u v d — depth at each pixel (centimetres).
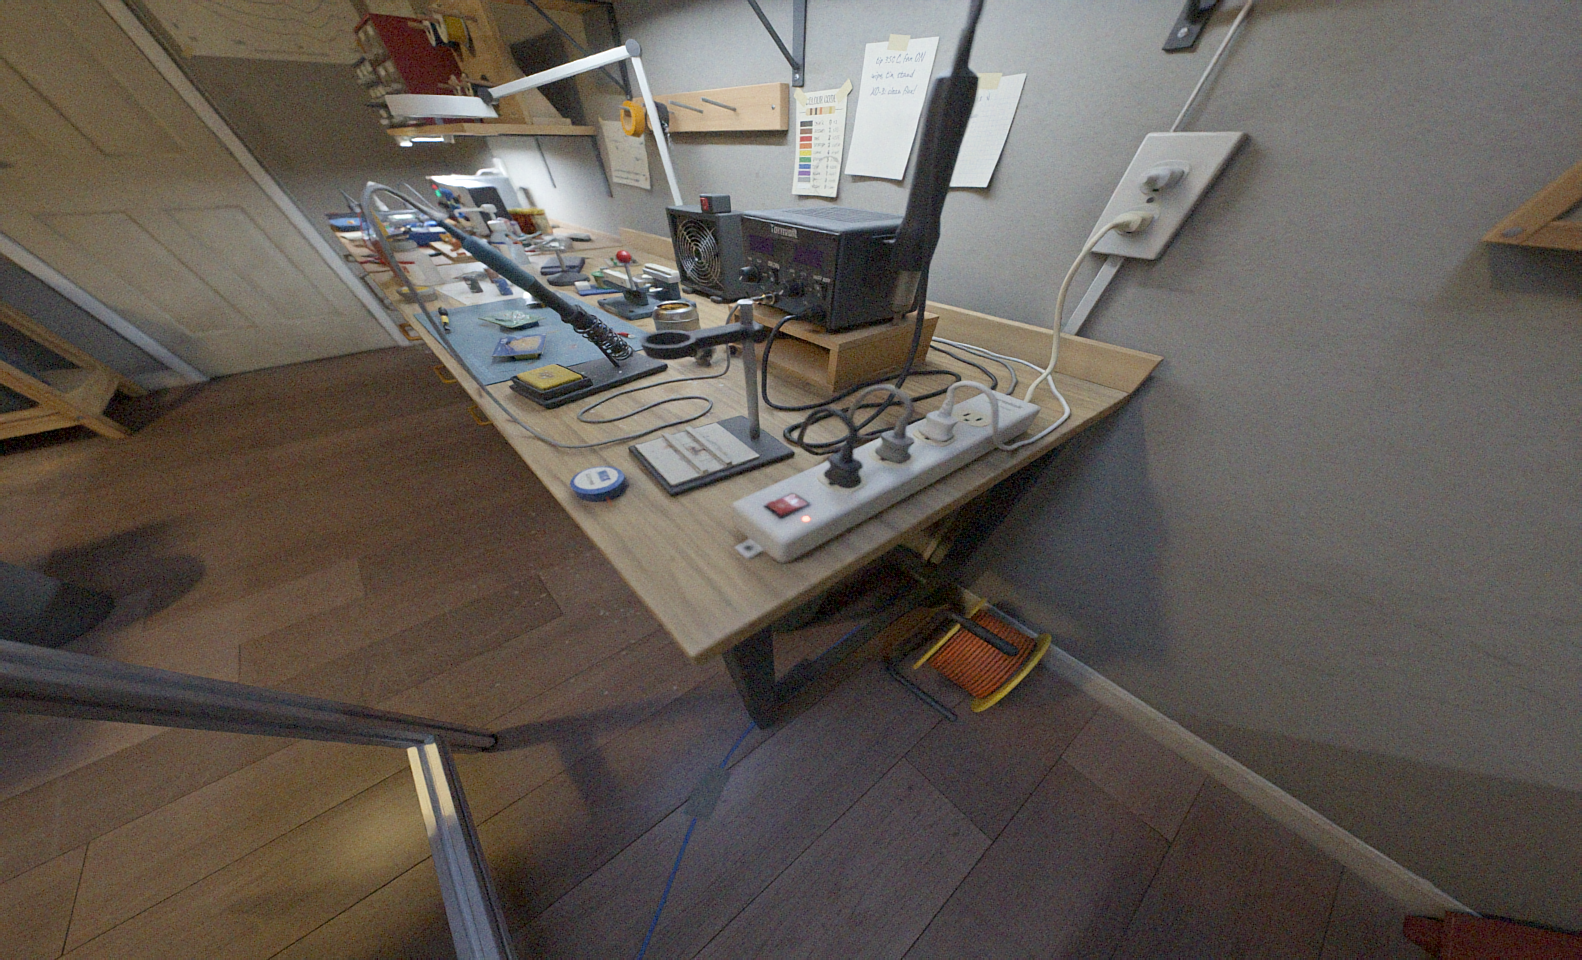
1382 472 41.0
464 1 83.5
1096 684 87.1
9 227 152.3
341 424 175.3
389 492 141.6
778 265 45.7
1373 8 28.7
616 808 74.8
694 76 71.6
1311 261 36.7
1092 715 87.8
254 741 82.8
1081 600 78.1
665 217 101.4
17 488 142.1
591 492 33.5
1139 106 38.5
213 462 154.2
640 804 75.3
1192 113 36.6
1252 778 72.9
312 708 51.3
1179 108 37.0
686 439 40.1
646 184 98.0
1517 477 35.6
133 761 80.0
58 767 79.2
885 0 47.2
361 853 69.9
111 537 124.9
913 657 97.2
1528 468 34.9
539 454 39.8
